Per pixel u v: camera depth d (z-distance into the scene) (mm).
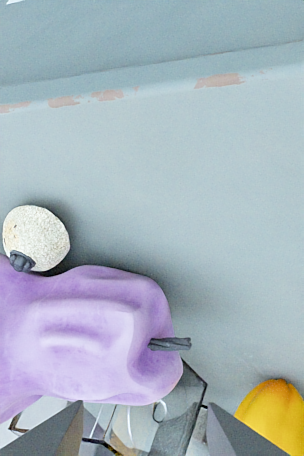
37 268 373
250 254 331
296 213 295
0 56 370
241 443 173
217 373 457
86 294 350
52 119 299
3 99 309
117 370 338
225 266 347
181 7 320
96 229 361
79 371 348
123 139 294
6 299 366
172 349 353
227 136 271
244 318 384
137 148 295
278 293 351
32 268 374
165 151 291
